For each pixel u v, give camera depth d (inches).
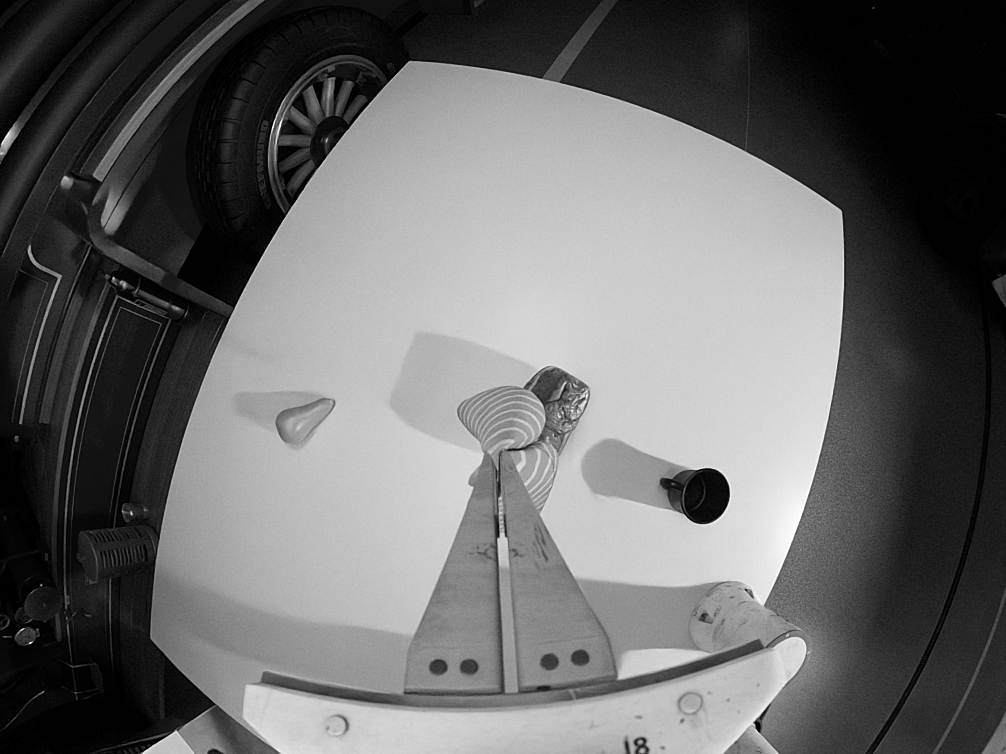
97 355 28.23
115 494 34.25
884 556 43.08
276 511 25.41
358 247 28.88
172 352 40.26
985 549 34.97
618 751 1.99
